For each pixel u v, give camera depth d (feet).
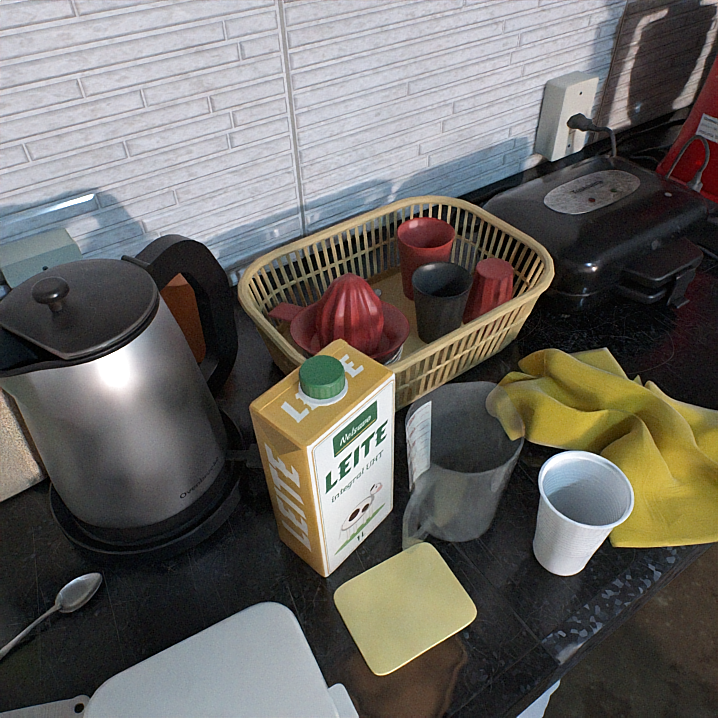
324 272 2.733
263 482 1.929
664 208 2.453
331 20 2.229
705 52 3.693
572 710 4.069
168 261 1.620
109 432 1.450
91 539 1.738
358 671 1.515
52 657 1.560
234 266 2.606
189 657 1.407
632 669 4.243
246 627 1.454
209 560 1.742
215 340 1.935
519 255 2.433
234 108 2.211
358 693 1.480
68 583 1.682
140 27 1.879
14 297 1.442
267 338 2.074
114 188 2.127
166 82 2.025
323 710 1.321
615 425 1.947
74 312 1.382
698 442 1.970
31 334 1.355
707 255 2.752
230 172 2.349
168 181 2.214
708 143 2.838
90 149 2.010
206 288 1.795
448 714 1.442
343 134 2.547
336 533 1.592
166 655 1.412
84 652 1.567
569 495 1.686
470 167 3.106
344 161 2.622
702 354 2.295
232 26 2.036
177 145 2.169
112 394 1.400
